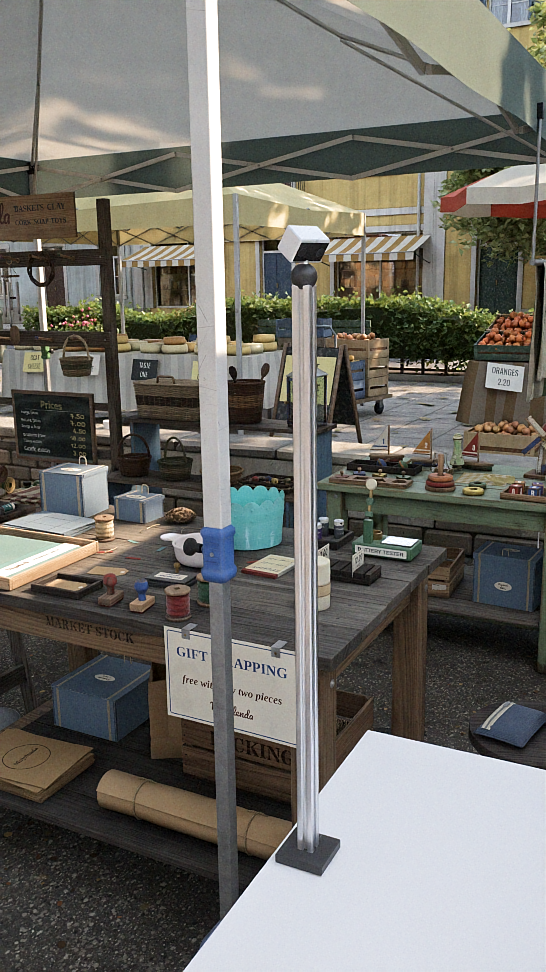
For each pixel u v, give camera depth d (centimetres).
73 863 224.8
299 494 93.6
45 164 501.6
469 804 113.9
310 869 101.0
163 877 218.9
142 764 225.8
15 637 281.2
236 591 189.3
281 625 170.2
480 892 97.6
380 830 108.9
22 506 273.0
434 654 345.1
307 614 96.3
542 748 188.5
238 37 350.8
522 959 88.0
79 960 192.6
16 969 190.4
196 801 194.3
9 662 344.6
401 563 205.8
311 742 99.7
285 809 205.6
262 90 385.0
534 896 96.8
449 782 118.9
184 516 242.0
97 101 417.2
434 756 125.4
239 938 91.4
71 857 227.1
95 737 239.6
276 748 204.6
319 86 375.7
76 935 200.0
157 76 384.7
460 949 89.4
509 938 90.8
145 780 202.5
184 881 217.3
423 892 97.8
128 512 245.4
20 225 454.3
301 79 372.1
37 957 193.7
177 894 212.8
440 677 325.3
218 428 127.1
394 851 104.8
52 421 471.5
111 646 186.9
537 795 115.6
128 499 244.4
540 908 95.0
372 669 332.9
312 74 367.1
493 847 105.2
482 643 354.6
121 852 228.8
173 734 227.9
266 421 426.4
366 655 345.3
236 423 420.1
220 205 121.9
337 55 351.9
